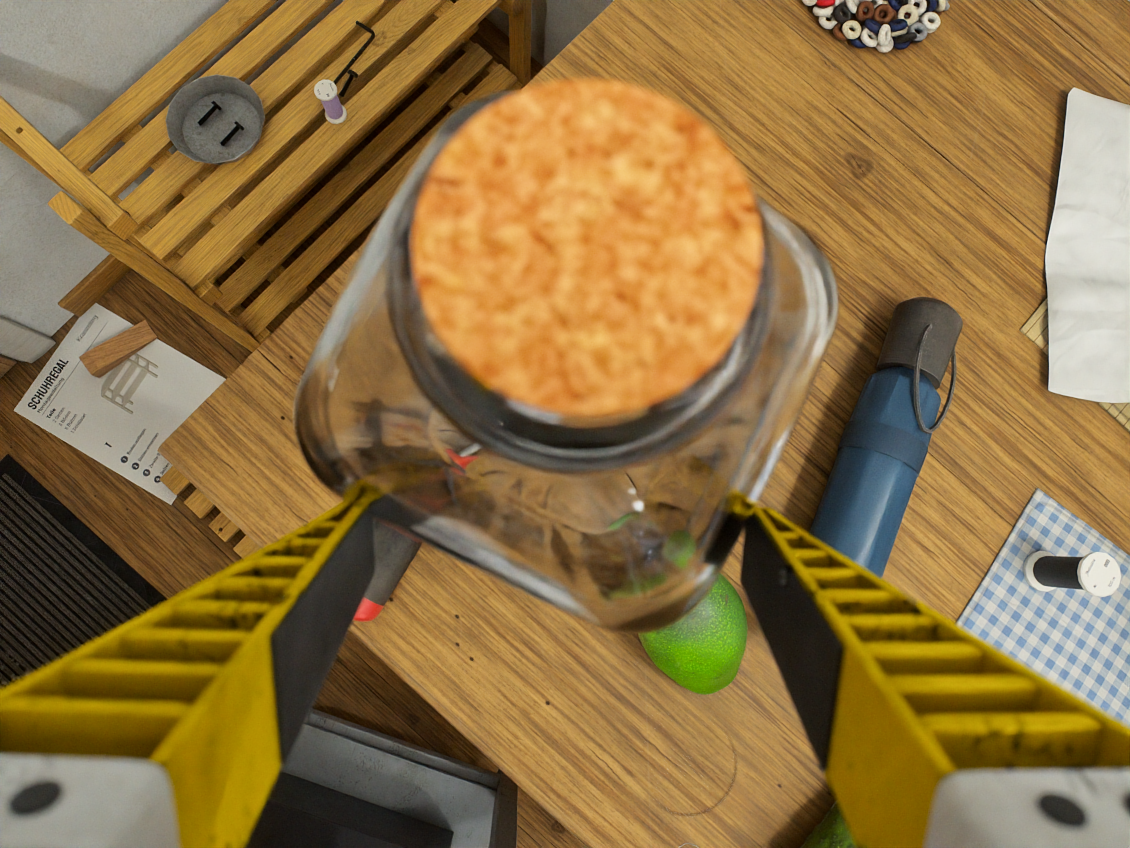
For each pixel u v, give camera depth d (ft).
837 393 1.745
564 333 0.252
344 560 0.457
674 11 1.868
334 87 3.026
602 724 1.592
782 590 0.444
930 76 1.895
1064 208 1.830
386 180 3.930
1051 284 1.805
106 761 0.253
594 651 1.614
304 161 3.161
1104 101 1.880
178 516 3.944
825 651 0.370
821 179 1.826
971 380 1.775
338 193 3.900
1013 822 0.240
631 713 1.600
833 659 0.359
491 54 4.488
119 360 4.007
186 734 0.269
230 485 1.610
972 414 1.762
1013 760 0.296
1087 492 1.754
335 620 0.441
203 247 3.072
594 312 0.253
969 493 1.732
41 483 3.915
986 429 1.759
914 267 1.809
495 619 1.609
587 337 0.252
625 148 0.260
